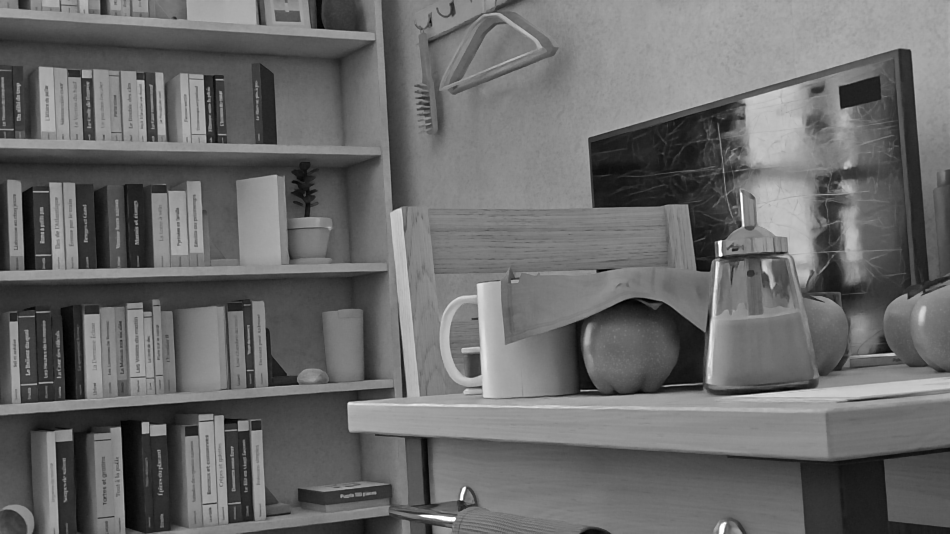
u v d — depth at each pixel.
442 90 3.124
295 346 3.451
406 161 3.472
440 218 1.636
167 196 3.197
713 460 0.883
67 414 3.170
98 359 3.069
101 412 3.208
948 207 1.232
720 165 2.136
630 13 2.633
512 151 3.022
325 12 3.376
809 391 0.881
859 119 1.880
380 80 3.379
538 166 2.930
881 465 0.792
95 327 3.072
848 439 0.735
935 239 1.997
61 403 2.954
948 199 1.232
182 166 3.349
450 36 3.258
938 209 1.244
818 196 1.951
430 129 3.266
